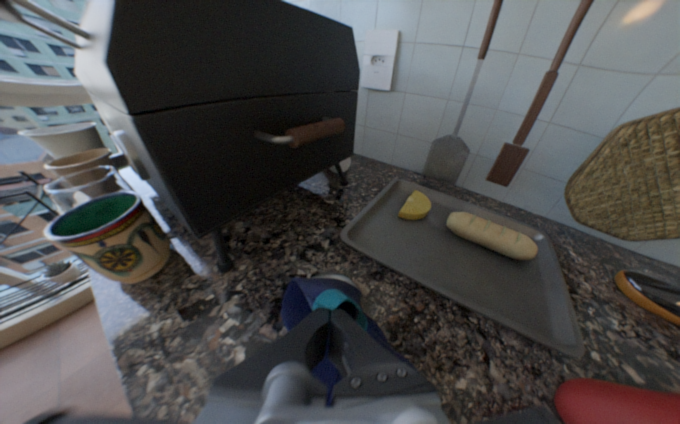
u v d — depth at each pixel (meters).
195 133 0.139
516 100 0.315
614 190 0.247
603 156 0.237
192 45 0.113
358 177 0.453
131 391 0.118
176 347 0.150
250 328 0.175
